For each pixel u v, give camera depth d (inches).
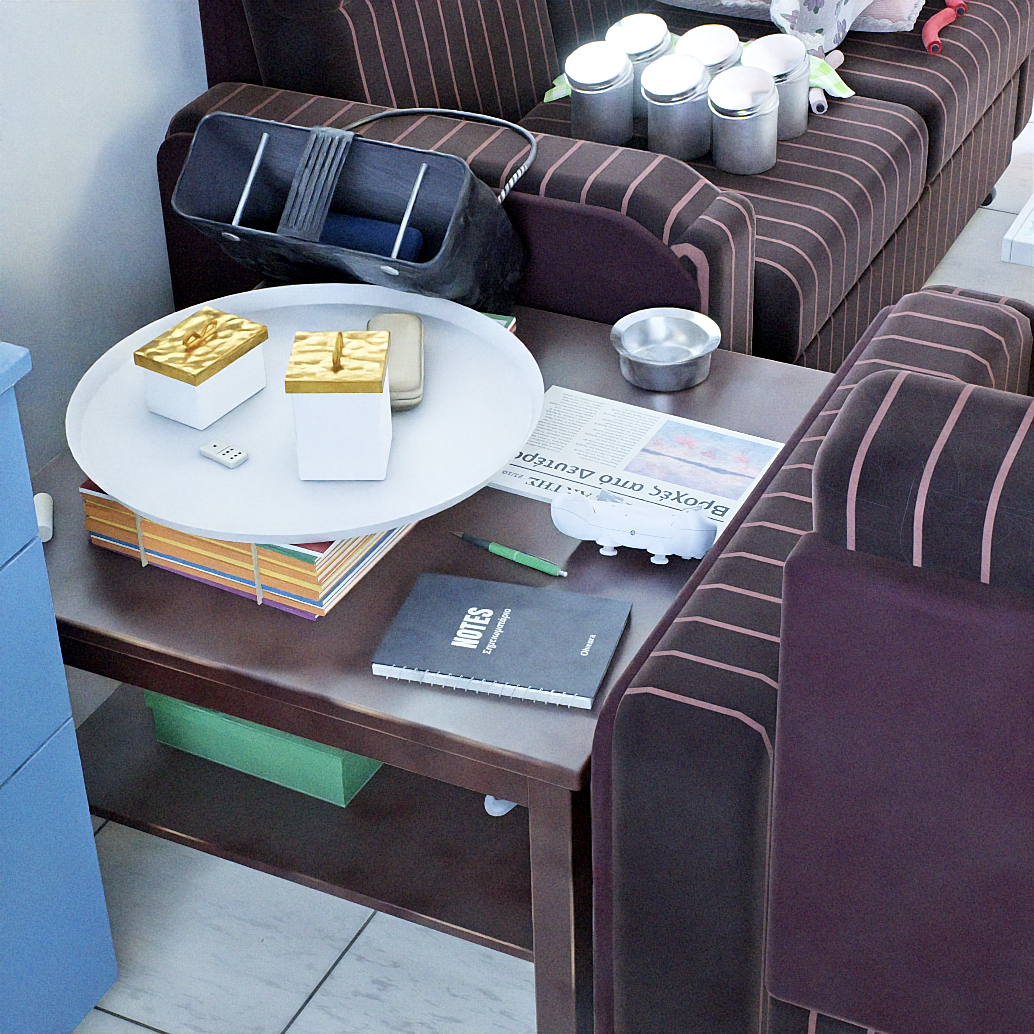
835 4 130.62
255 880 99.13
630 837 78.47
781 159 120.44
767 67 120.22
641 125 124.40
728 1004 80.94
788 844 74.75
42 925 83.87
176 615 88.53
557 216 105.16
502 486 94.85
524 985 93.62
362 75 116.66
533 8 131.42
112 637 87.78
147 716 100.63
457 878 91.71
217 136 102.89
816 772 72.56
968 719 68.72
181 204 101.58
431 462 91.04
